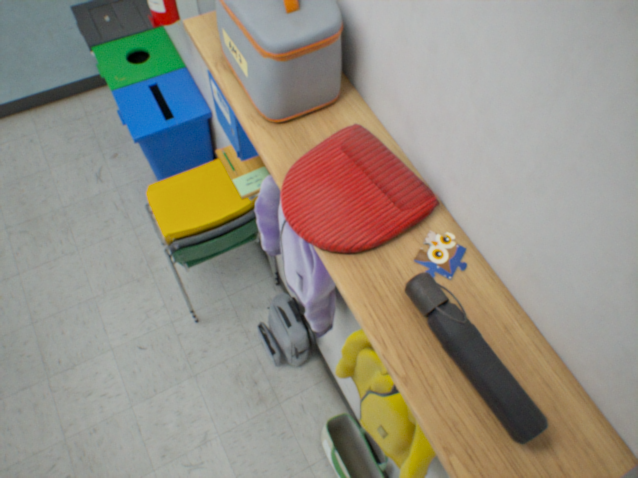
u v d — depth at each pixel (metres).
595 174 0.510
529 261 0.664
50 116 3.106
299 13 0.755
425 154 0.792
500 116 0.601
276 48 0.728
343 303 1.625
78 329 2.462
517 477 0.611
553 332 0.680
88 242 2.695
